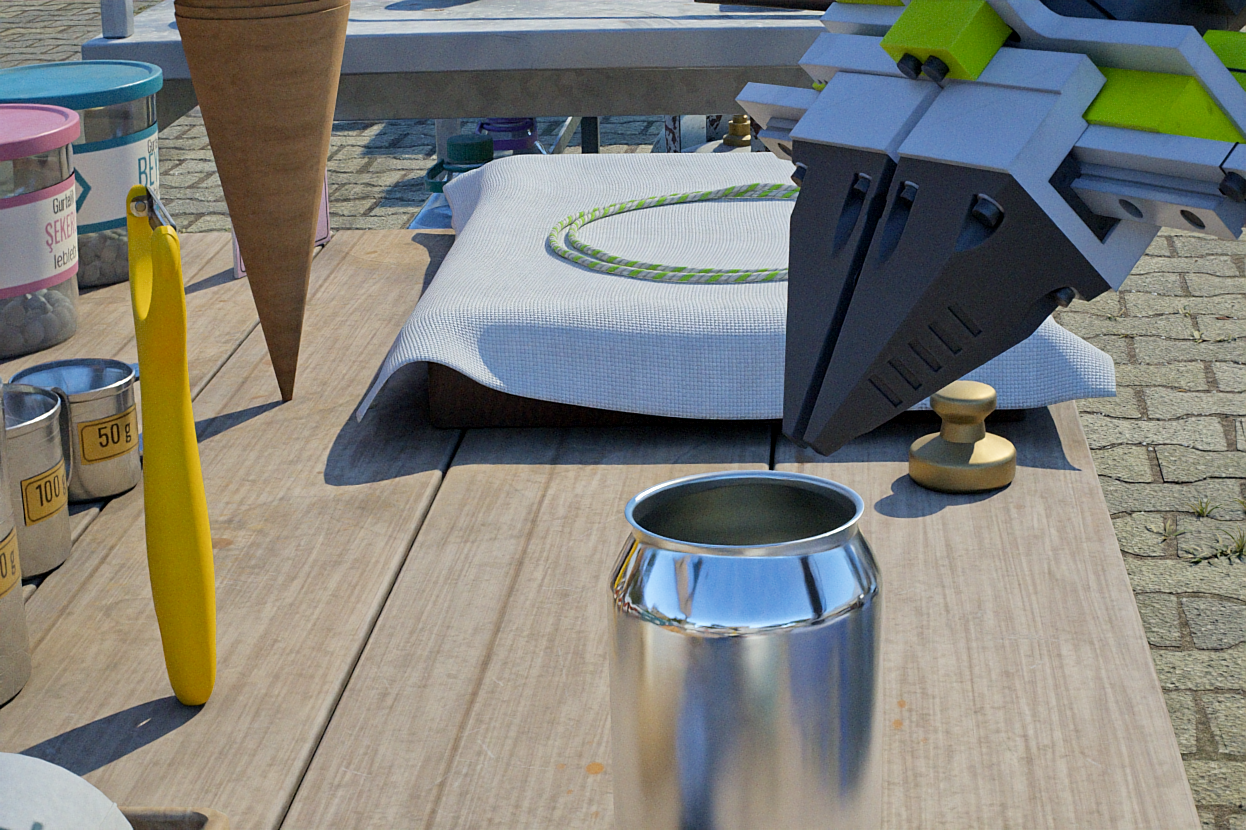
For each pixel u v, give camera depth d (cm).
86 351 114.7
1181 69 47.9
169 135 575.4
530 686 75.7
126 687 76.3
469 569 85.6
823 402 52.6
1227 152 45.6
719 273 105.6
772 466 100.5
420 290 123.5
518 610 81.8
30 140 111.1
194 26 98.1
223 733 72.9
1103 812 66.2
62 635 80.6
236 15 97.1
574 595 83.0
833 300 53.4
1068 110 49.4
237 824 67.0
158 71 127.9
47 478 85.2
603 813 67.2
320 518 91.1
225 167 101.0
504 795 68.4
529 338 99.0
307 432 101.3
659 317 99.1
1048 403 96.2
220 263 130.7
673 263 108.4
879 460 95.8
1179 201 46.8
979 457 91.4
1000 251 50.0
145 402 71.5
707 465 95.8
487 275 106.4
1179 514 305.2
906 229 51.7
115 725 73.5
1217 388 356.4
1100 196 49.2
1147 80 48.9
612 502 91.9
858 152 54.2
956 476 91.3
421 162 532.1
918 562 85.0
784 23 168.0
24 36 754.4
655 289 104.1
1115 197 48.7
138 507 92.8
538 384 98.3
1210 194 46.2
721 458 96.5
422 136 561.1
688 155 130.3
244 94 98.7
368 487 94.4
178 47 170.7
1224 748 239.1
